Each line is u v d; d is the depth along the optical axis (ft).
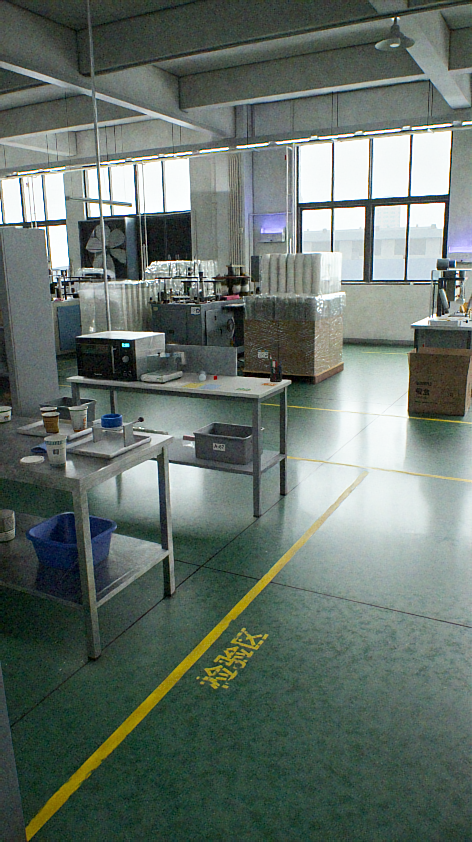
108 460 8.309
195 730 7.067
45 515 13.308
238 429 14.134
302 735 6.955
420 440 18.196
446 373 20.783
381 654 8.368
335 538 11.920
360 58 28.322
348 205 37.958
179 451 14.267
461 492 14.095
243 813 5.961
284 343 26.962
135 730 7.083
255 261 36.905
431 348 22.267
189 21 23.404
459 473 15.340
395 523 12.530
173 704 7.500
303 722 7.155
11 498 14.322
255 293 36.816
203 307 30.249
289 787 6.254
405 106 34.906
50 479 7.833
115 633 8.986
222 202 40.142
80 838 5.716
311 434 19.073
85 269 47.142
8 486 15.111
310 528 12.387
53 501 14.092
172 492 14.502
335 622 9.145
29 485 15.152
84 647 8.664
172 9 23.599
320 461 16.491
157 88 31.115
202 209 42.213
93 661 8.351
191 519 12.954
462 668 8.026
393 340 38.340
